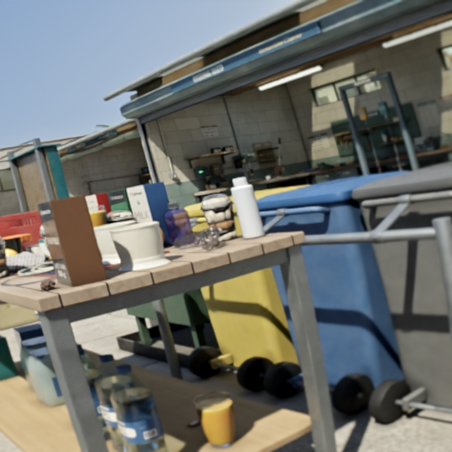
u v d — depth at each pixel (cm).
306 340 119.0
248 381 201.4
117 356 294.4
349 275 169.9
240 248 113.4
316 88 904.0
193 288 107.9
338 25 459.8
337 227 170.5
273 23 559.0
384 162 737.7
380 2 416.7
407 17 421.0
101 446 92.8
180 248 132.0
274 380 188.3
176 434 131.0
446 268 115.4
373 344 168.1
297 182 888.0
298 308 119.9
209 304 239.5
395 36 612.3
